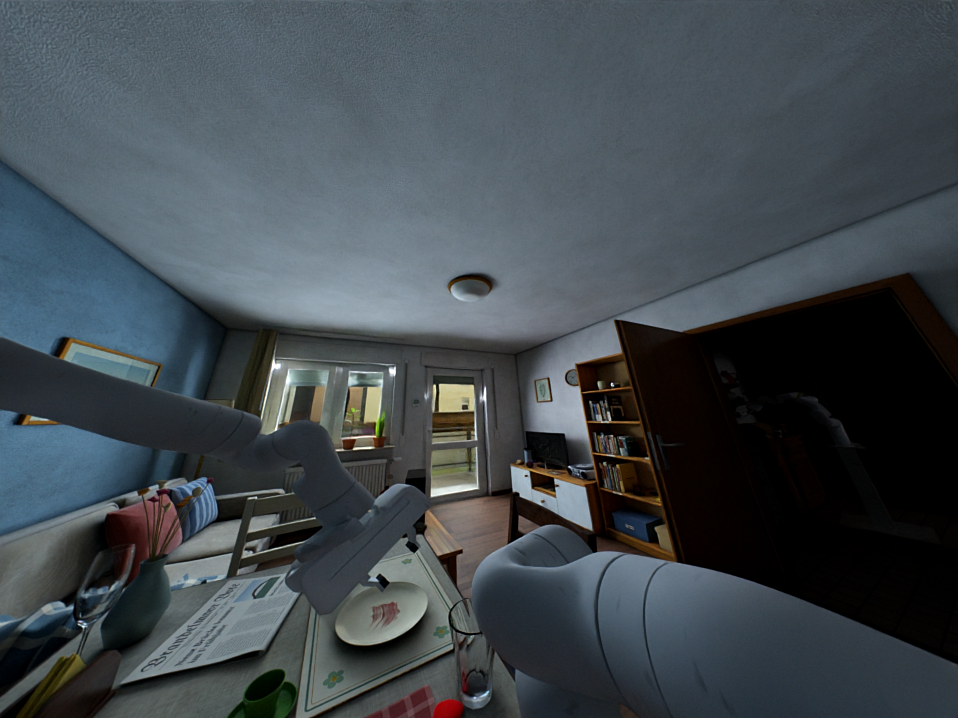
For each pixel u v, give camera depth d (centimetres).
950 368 110.7
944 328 112.8
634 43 67.8
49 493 121.4
